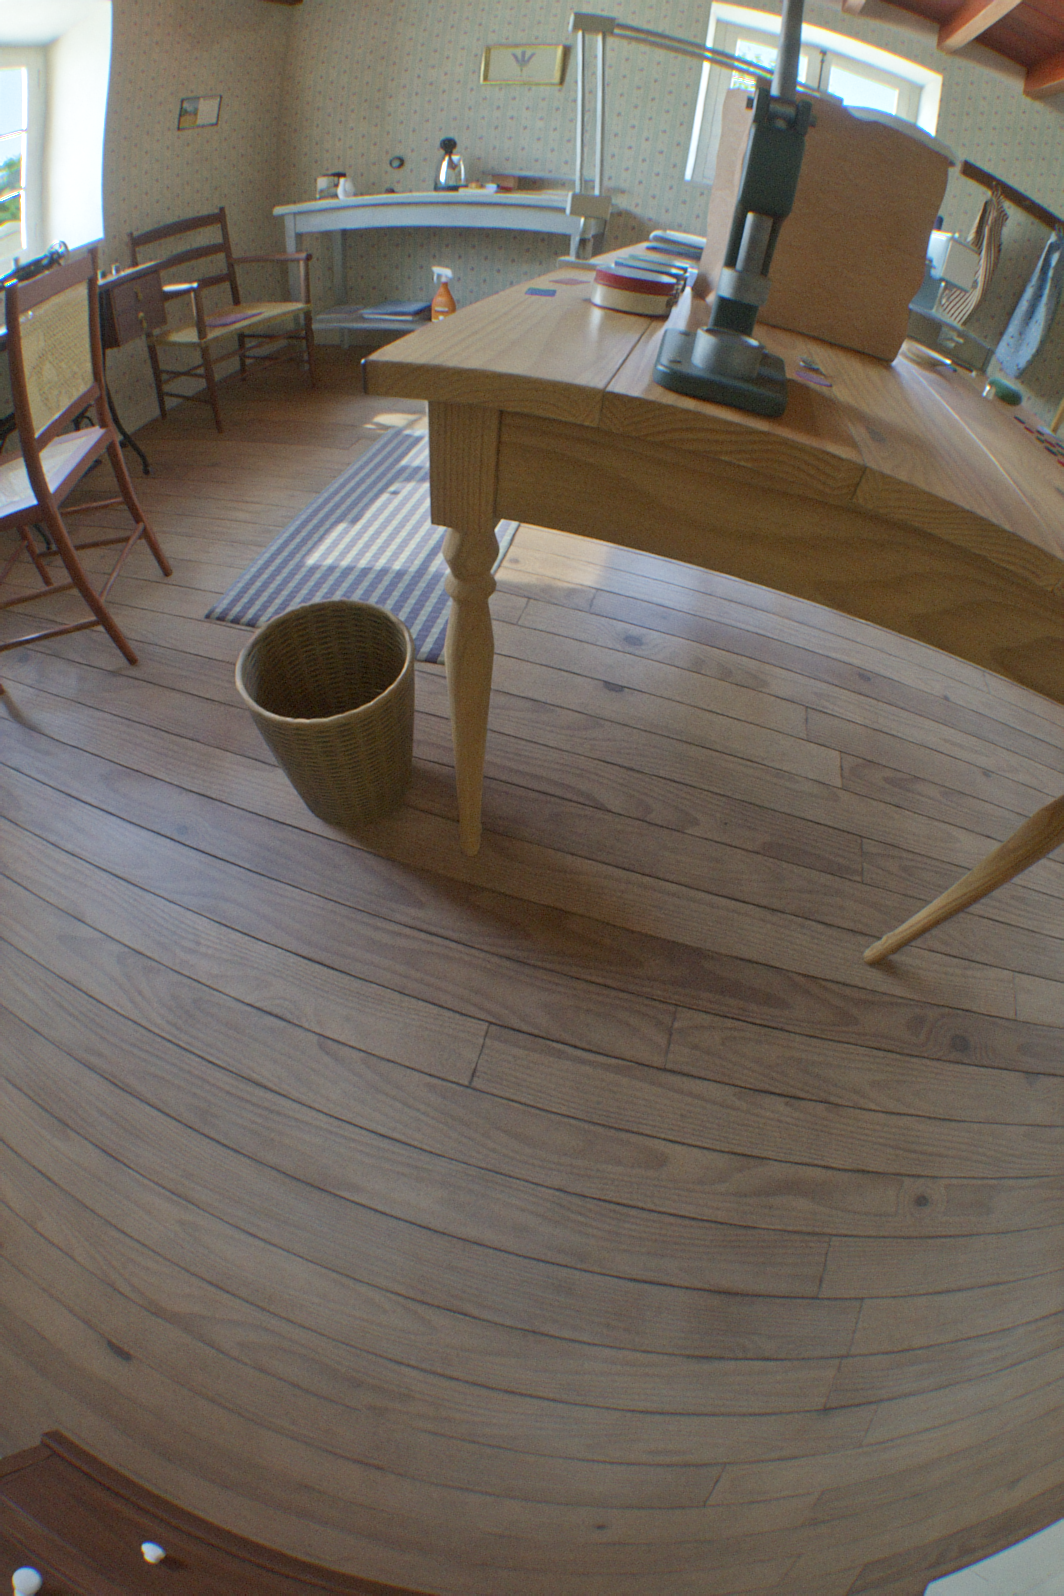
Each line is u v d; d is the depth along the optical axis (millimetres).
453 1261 639
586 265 669
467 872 967
